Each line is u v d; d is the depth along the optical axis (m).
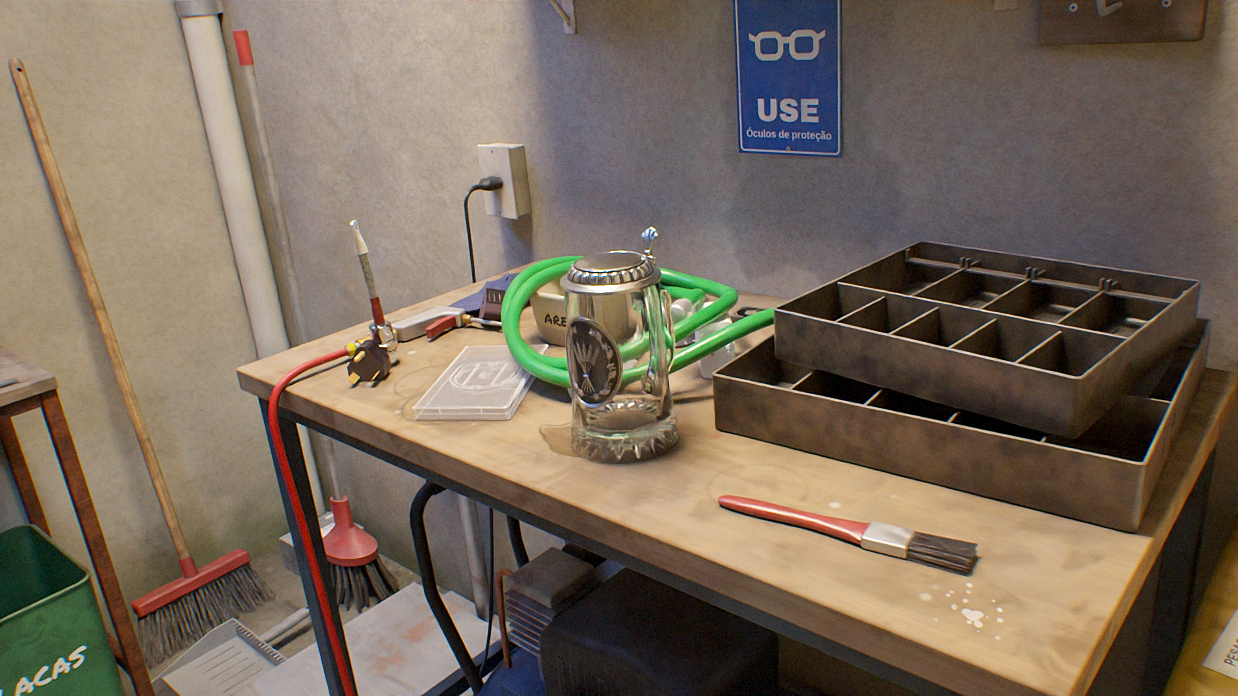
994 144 0.985
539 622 1.246
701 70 1.203
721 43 1.170
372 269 1.885
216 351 2.134
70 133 1.827
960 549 0.643
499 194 1.489
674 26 1.209
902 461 0.756
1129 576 0.615
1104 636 0.570
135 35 1.887
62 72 1.798
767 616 0.682
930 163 1.038
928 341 0.850
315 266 2.037
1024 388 0.701
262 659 1.921
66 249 1.858
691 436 0.864
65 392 1.901
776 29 1.109
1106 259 0.946
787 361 0.873
